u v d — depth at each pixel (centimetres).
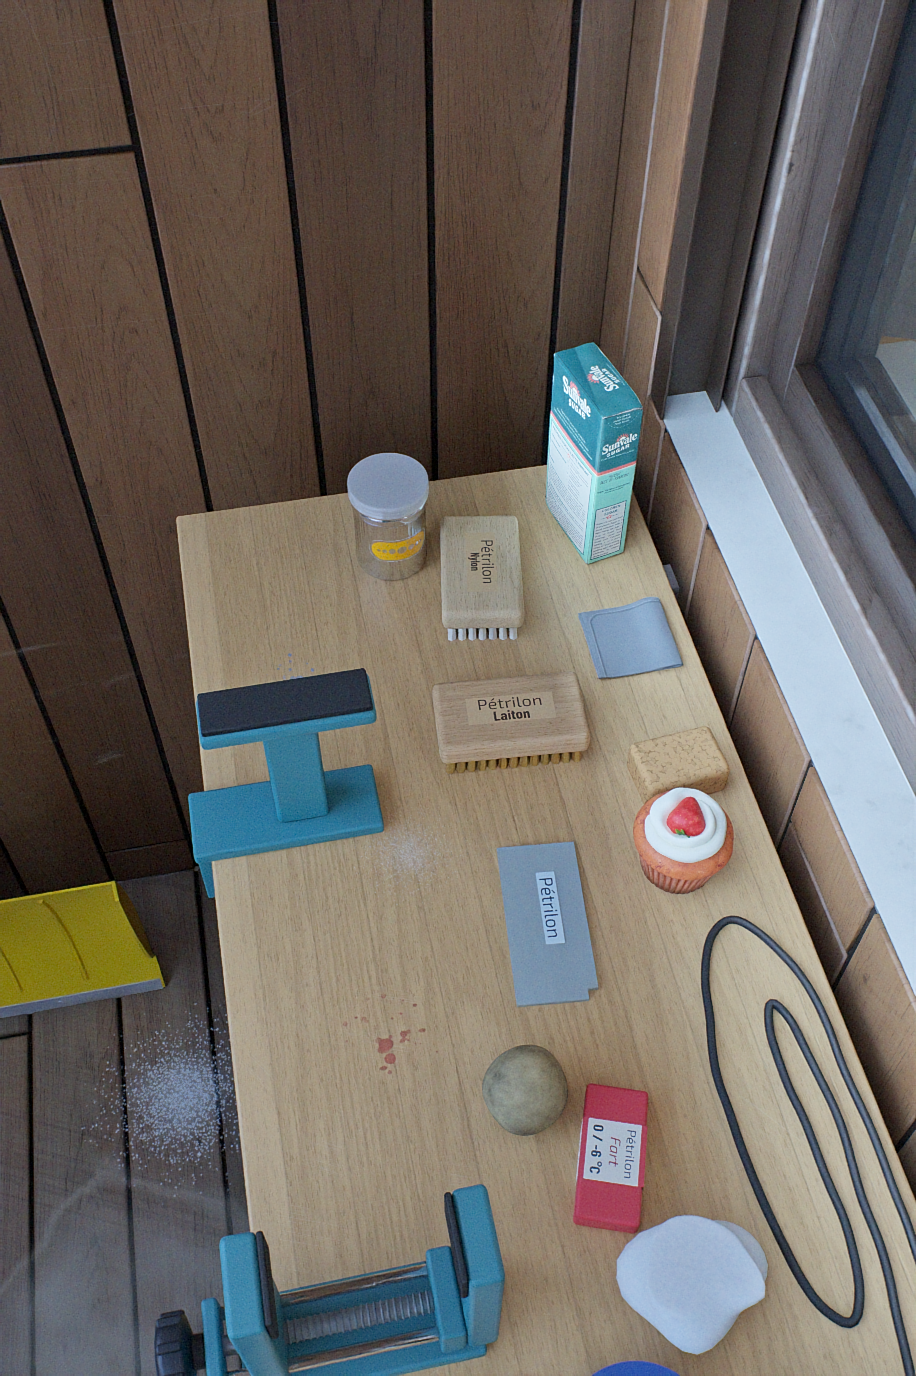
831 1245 86.5
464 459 148.6
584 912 101.0
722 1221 84.4
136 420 135.5
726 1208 87.9
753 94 103.3
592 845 104.5
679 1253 82.1
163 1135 179.0
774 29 99.2
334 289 128.0
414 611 119.1
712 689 120.6
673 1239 82.6
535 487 128.6
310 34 108.6
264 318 129.0
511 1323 83.6
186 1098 182.1
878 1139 90.1
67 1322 165.0
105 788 183.2
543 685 109.0
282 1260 85.9
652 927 100.3
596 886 102.4
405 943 99.4
